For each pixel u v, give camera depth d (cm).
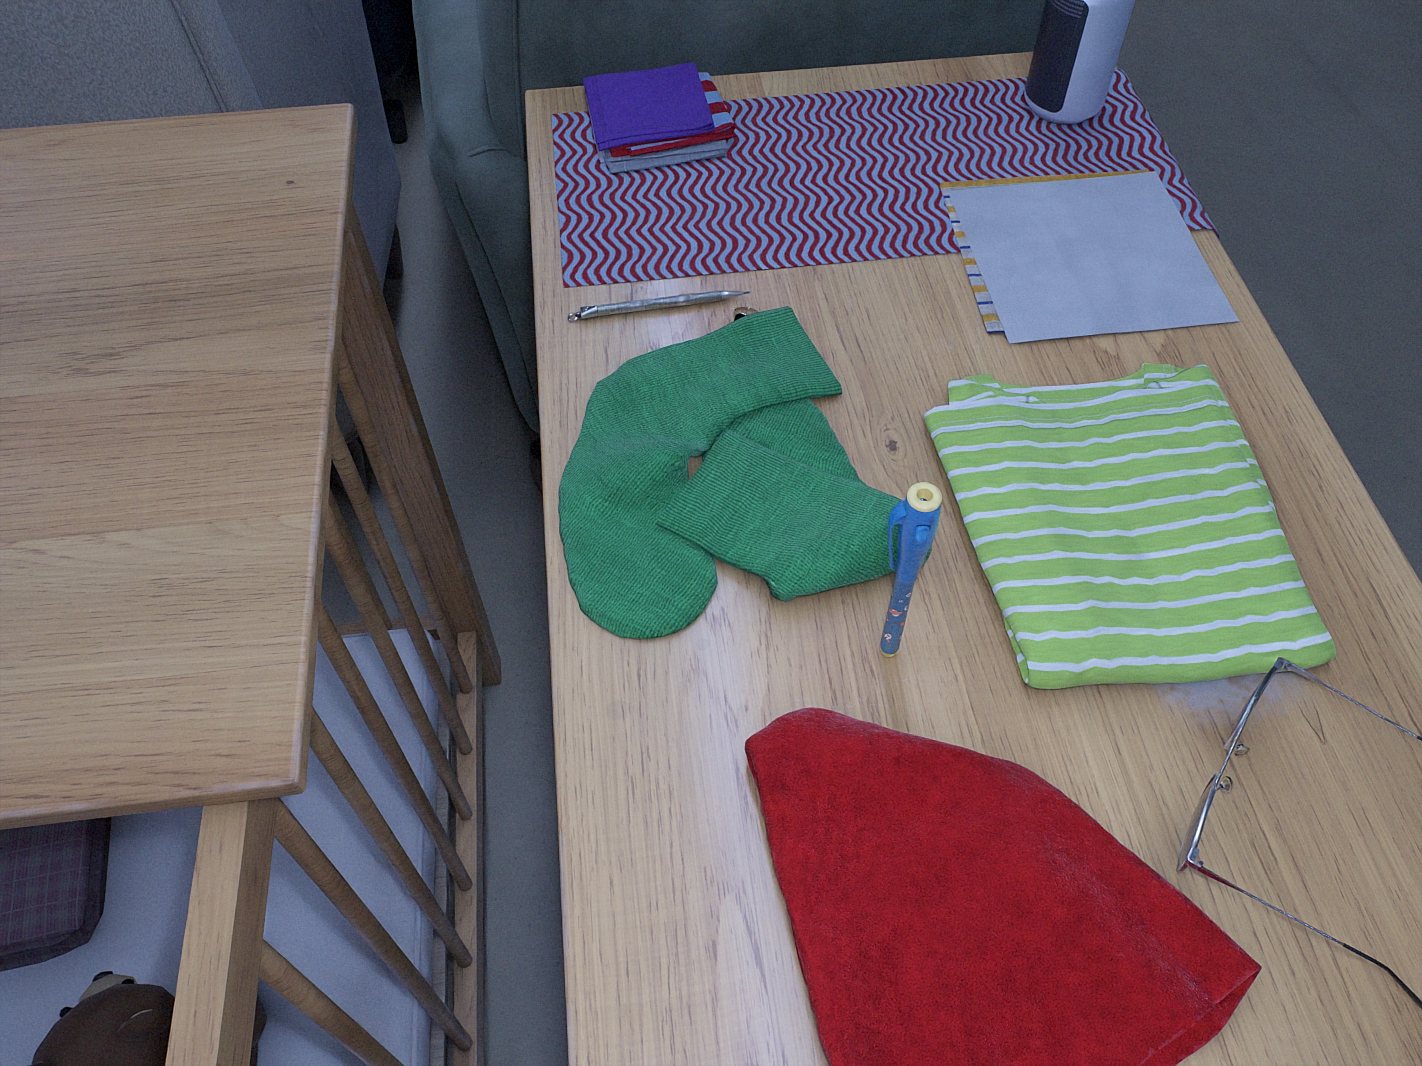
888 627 61.8
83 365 69.9
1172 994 52.2
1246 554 66.0
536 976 126.5
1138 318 80.3
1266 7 244.4
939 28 105.1
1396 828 58.4
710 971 54.3
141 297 73.1
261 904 56.6
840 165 90.9
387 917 110.1
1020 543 66.3
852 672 63.9
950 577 67.7
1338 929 55.4
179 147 81.5
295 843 65.0
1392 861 57.4
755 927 55.6
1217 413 72.4
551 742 143.2
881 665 64.1
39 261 75.0
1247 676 63.6
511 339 134.5
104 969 106.9
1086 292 81.7
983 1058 50.9
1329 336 185.4
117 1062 82.7
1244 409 75.5
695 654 64.6
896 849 56.3
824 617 66.0
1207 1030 51.9
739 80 98.1
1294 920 55.7
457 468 169.6
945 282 82.9
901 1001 52.3
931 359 78.3
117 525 63.3
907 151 91.9
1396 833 58.3
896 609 60.0
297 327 71.7
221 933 52.5
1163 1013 52.0
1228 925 55.6
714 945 55.1
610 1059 52.1
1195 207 87.3
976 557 68.5
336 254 75.4
